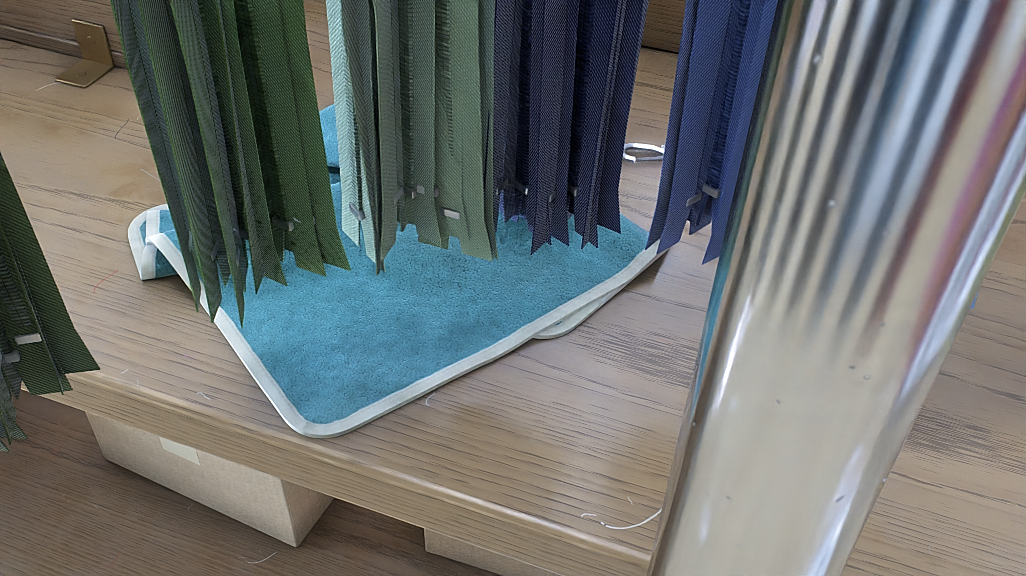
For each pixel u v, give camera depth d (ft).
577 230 1.368
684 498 0.389
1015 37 0.220
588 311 1.551
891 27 0.227
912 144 0.241
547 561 1.306
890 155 0.246
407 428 1.374
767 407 0.321
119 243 1.651
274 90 1.118
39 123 1.911
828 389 0.304
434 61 1.140
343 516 3.399
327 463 1.345
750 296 0.305
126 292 1.562
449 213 1.306
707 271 1.645
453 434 1.369
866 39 0.233
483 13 1.117
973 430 1.404
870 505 0.357
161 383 1.422
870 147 0.248
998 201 0.258
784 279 0.288
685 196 1.314
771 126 0.272
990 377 1.484
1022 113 0.236
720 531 0.374
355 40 1.105
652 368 1.475
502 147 1.277
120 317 1.520
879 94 0.238
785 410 0.317
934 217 0.256
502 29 1.140
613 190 1.303
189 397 1.404
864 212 0.259
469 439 1.363
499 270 1.593
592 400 1.424
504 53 1.171
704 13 1.120
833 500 0.342
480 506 1.286
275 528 3.270
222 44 1.032
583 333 1.526
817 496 0.341
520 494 1.297
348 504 3.437
